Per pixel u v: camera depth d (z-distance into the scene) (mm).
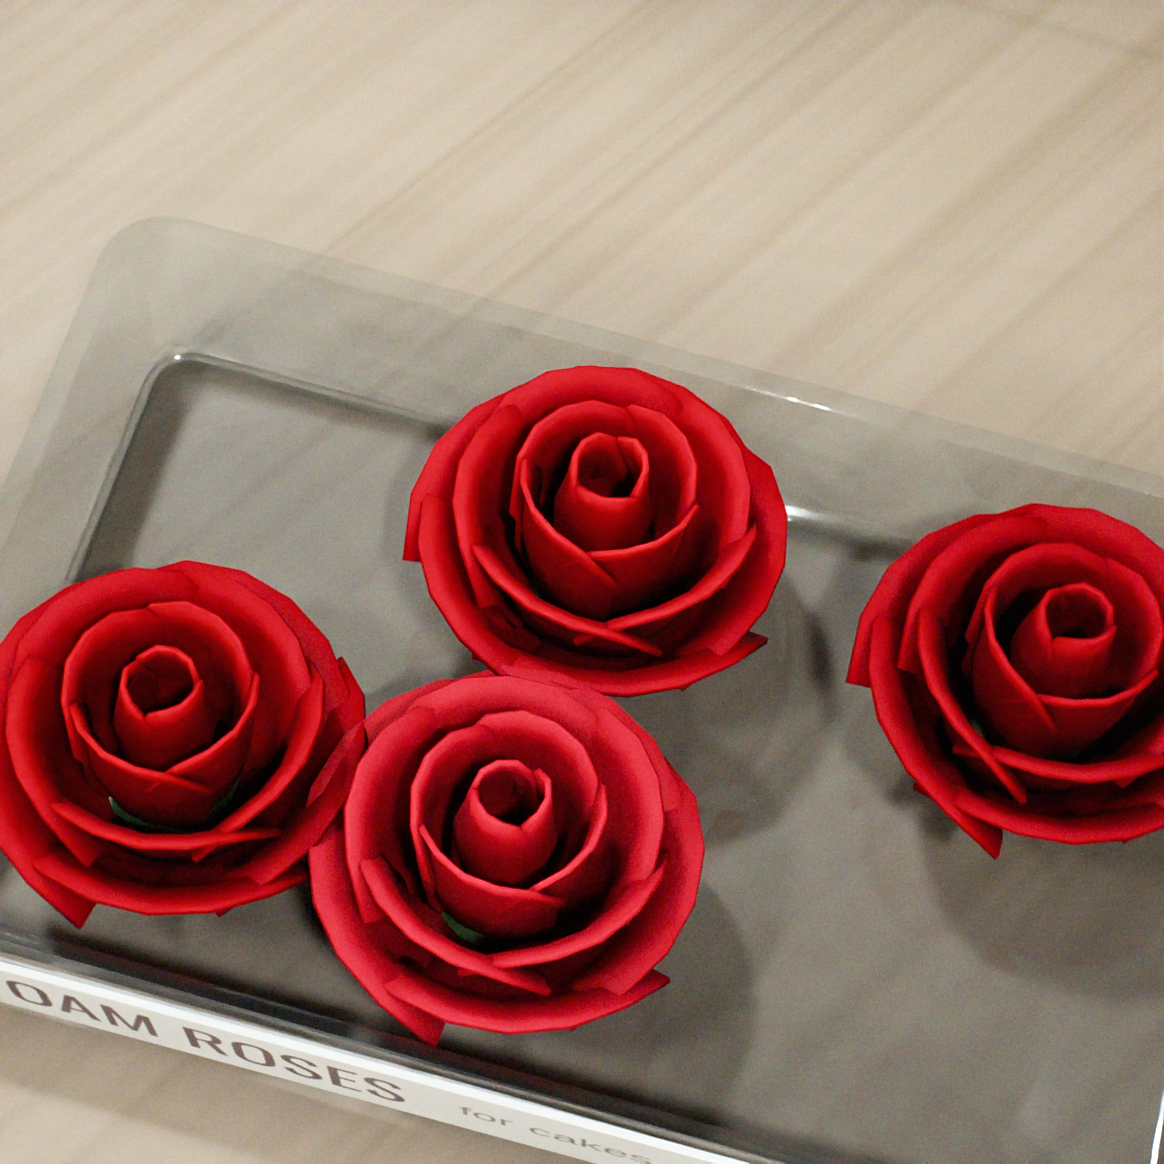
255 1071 456
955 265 535
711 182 540
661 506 474
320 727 438
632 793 440
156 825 453
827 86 552
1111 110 553
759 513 475
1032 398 522
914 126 549
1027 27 561
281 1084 456
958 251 536
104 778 440
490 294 526
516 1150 453
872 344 526
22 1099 452
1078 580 460
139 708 450
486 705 446
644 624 461
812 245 535
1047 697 443
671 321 526
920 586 457
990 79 555
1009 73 556
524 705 446
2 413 509
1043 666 450
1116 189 545
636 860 436
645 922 441
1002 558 466
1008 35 560
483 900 429
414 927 426
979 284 533
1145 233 540
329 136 541
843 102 551
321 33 552
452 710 445
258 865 442
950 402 521
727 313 527
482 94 547
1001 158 547
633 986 435
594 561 451
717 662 461
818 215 538
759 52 555
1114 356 527
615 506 452
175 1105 453
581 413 462
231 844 447
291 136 540
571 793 441
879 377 523
